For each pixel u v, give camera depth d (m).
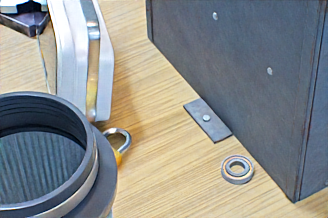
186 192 0.762
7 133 0.663
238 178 0.763
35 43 0.913
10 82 0.871
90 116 0.800
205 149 0.797
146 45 0.905
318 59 0.622
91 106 0.790
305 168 0.716
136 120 0.827
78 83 0.765
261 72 0.700
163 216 0.743
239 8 0.689
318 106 0.663
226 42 0.738
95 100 0.786
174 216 0.743
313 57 0.616
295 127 0.682
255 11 0.667
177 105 0.840
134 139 0.809
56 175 0.706
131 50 0.900
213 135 0.804
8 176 0.695
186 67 0.845
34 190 0.719
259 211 0.744
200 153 0.794
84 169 0.579
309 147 0.697
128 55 0.894
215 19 0.736
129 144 0.790
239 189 0.762
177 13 0.810
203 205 0.751
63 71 0.743
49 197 0.562
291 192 0.738
